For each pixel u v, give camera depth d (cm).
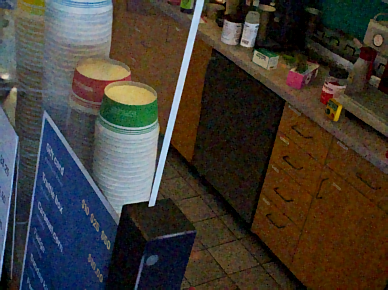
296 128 244.2
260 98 261.3
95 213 48.2
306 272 253.3
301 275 256.7
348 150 219.6
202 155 314.9
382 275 214.4
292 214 255.6
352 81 240.3
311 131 236.2
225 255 280.9
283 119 250.8
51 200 57.5
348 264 229.3
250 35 271.5
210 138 304.8
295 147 246.7
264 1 290.3
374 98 229.5
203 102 299.2
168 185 325.8
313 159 237.8
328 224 236.0
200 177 332.1
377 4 272.6
